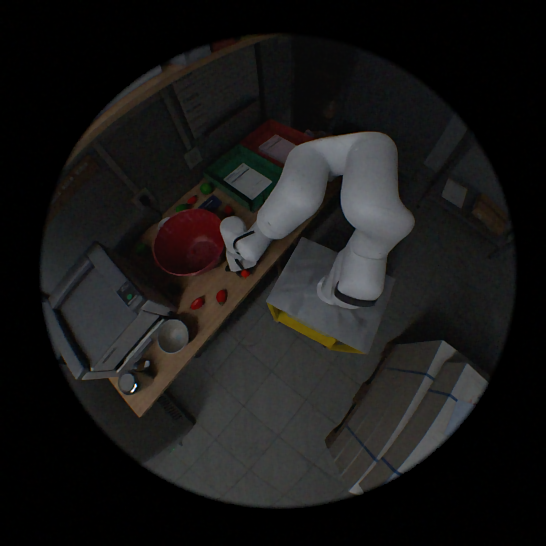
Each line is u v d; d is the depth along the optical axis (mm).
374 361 1421
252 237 555
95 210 708
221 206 993
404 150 1772
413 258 1676
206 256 898
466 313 1500
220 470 1204
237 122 1004
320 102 2183
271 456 1235
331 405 1336
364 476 717
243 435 1286
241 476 1189
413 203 1866
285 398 1362
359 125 1880
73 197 606
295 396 1364
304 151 342
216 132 885
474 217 1574
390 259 1680
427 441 631
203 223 872
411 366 1005
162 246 806
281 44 841
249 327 1533
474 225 1548
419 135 1573
